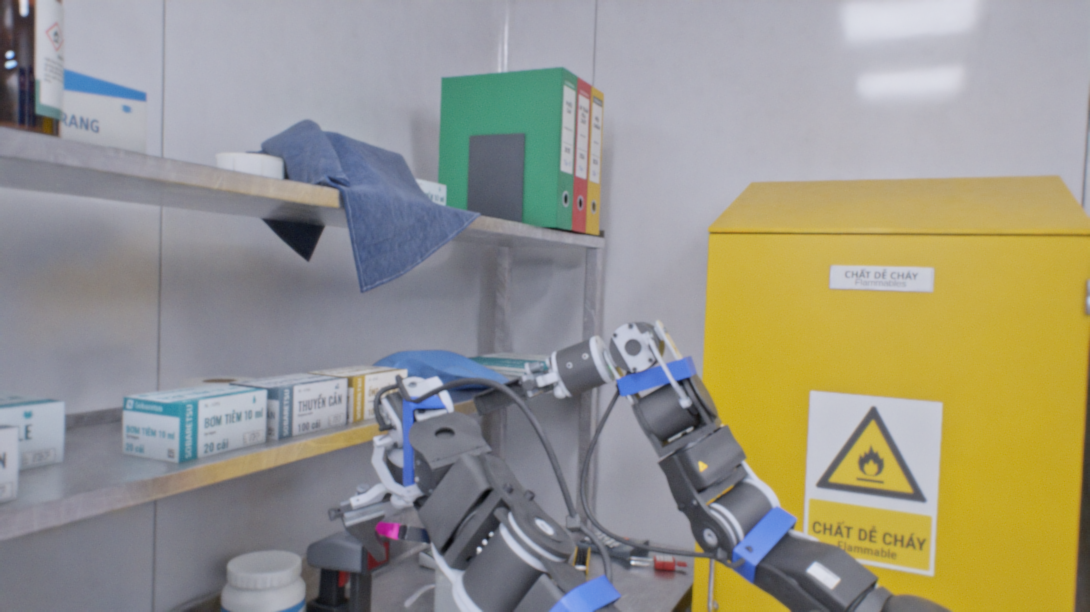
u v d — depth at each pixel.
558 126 1.574
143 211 1.174
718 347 1.416
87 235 1.097
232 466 0.887
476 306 2.081
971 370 1.247
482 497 0.642
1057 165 1.583
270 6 1.380
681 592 1.576
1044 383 1.206
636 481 1.969
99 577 1.140
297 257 1.469
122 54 1.132
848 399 1.323
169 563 1.247
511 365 1.682
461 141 1.670
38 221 1.036
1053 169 1.586
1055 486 1.203
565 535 0.623
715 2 1.866
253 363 1.384
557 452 2.060
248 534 1.394
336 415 1.083
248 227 1.358
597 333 1.908
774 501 0.857
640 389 0.880
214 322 1.302
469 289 2.044
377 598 1.492
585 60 2.008
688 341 1.907
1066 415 1.195
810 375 1.350
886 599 0.741
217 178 0.849
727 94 1.857
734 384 1.405
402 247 1.139
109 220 1.126
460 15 1.940
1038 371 1.209
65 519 0.715
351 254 1.609
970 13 1.643
